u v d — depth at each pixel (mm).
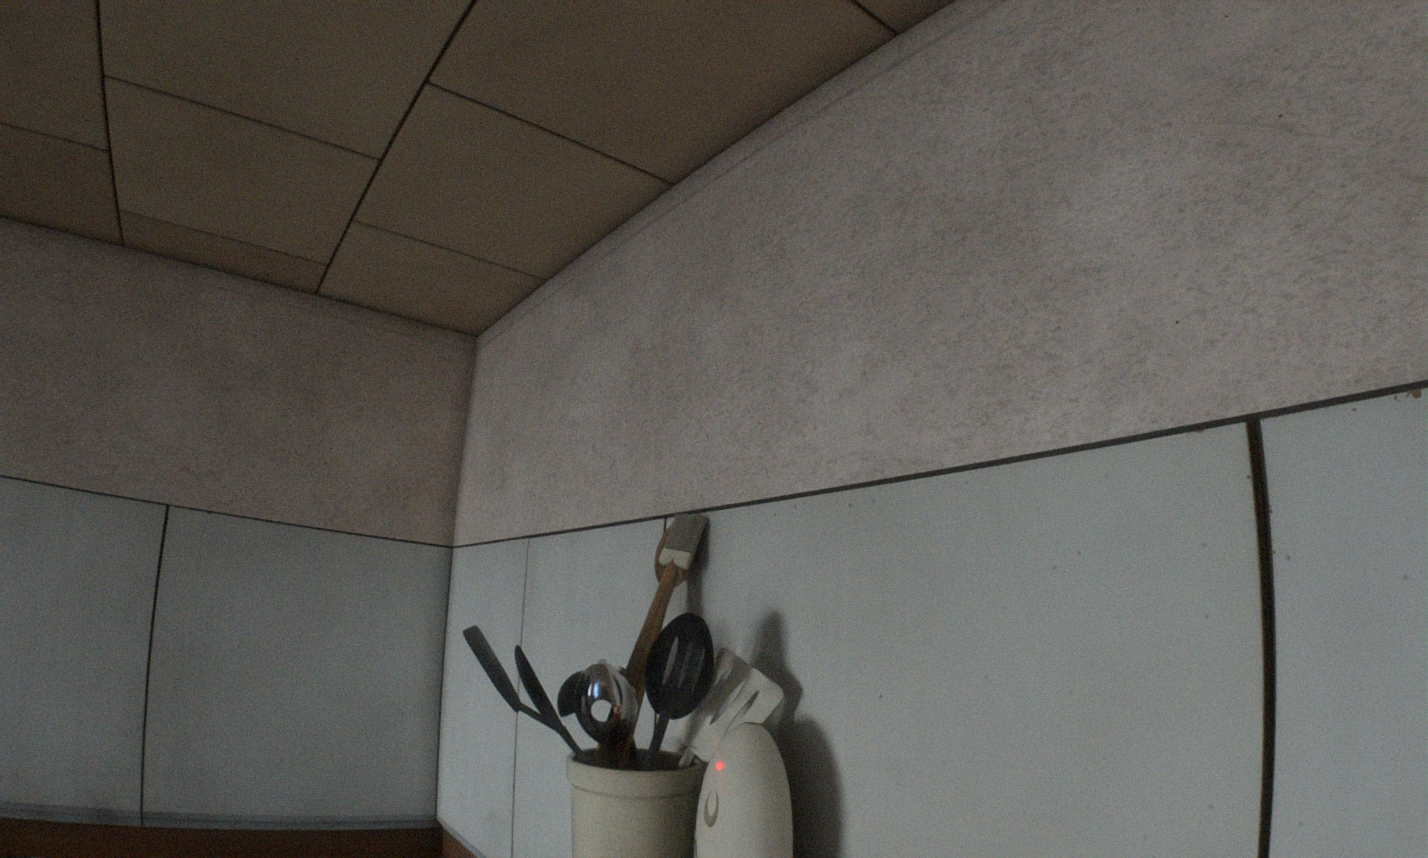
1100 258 489
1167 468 429
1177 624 406
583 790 625
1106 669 437
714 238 895
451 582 1447
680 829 628
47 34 602
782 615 687
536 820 1003
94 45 636
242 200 1002
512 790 1081
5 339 965
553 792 975
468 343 1558
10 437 958
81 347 1055
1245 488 387
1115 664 433
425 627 1409
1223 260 415
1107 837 408
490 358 1485
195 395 1184
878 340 653
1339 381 349
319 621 1276
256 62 711
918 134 652
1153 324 451
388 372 1438
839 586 638
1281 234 384
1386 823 281
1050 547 488
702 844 571
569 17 683
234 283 1249
